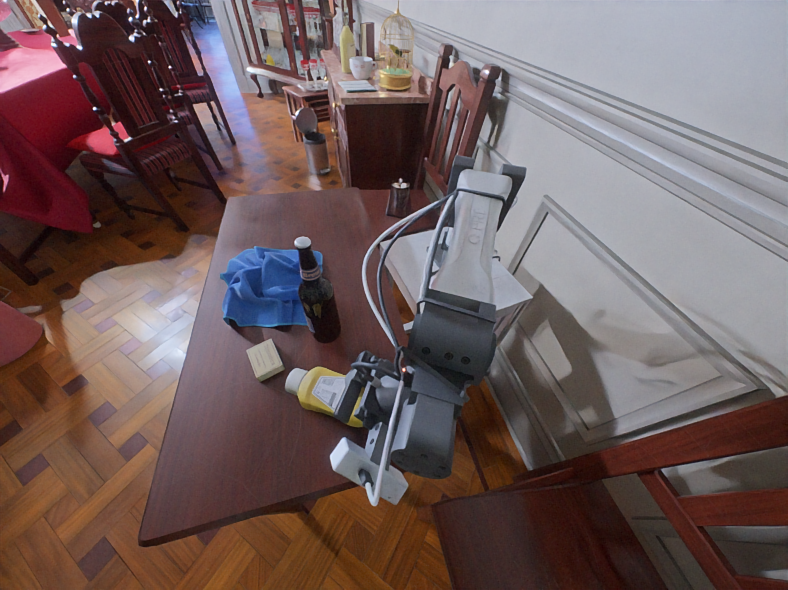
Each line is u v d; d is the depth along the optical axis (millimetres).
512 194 344
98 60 1247
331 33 2632
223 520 356
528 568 543
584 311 720
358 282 643
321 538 887
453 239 289
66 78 1628
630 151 538
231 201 837
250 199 849
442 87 1124
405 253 811
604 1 553
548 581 532
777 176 363
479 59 939
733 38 395
